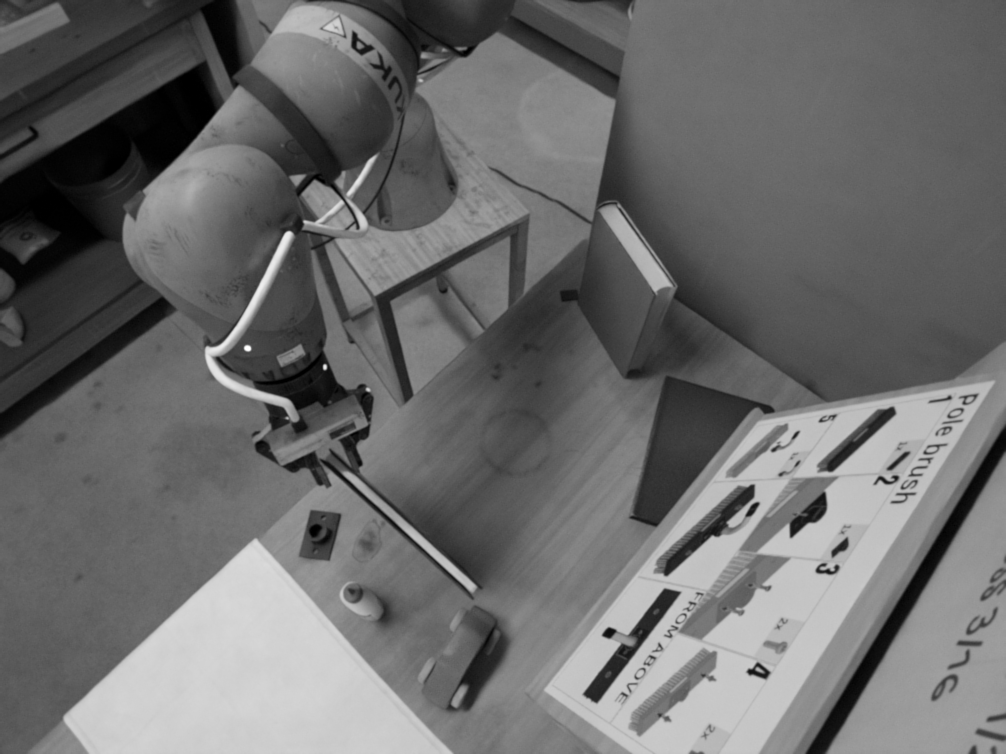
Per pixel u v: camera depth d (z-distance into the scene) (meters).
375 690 0.852
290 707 0.843
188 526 1.821
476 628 0.836
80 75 1.429
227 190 0.494
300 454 0.627
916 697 0.386
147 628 1.698
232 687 0.854
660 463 0.977
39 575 1.760
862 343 0.929
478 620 0.854
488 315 2.140
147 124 2.203
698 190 0.951
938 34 0.615
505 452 1.005
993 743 0.300
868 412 0.668
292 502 1.852
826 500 0.602
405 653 0.873
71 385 2.025
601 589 0.911
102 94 1.489
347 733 0.829
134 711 0.841
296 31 0.571
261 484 1.877
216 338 0.575
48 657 1.666
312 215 1.422
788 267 0.930
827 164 0.782
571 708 0.634
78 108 1.468
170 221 0.494
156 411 1.984
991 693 0.327
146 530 1.816
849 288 0.881
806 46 0.707
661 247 1.091
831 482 0.618
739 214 0.928
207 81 1.742
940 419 0.574
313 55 0.562
